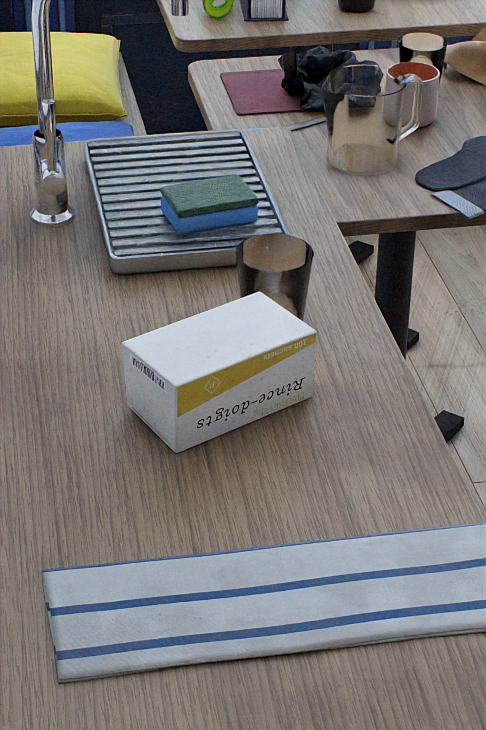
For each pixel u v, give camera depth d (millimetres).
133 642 1212
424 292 3467
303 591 1264
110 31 3609
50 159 1698
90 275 1688
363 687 1179
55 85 3027
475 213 2186
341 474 1399
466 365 3224
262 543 1318
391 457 1421
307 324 1610
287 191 1858
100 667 1189
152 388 1419
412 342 3268
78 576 1276
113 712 1155
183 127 3783
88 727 1142
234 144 1920
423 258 3595
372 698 1170
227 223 1730
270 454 1423
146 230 1730
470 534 1326
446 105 2496
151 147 1906
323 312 1630
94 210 1813
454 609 1247
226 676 1187
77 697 1167
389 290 2573
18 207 1817
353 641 1216
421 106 2396
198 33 2740
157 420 1431
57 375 1526
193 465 1408
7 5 3504
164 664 1193
